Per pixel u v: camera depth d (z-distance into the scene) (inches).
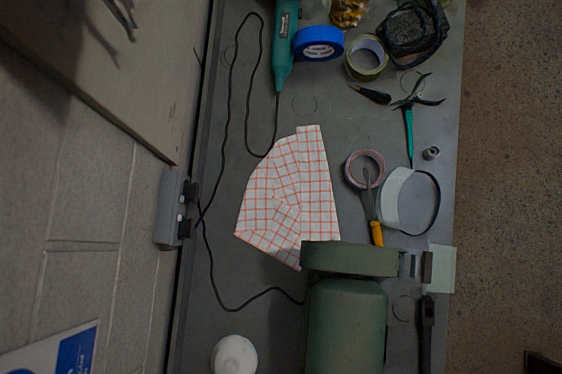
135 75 25.58
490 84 83.57
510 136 82.41
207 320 44.26
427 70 47.12
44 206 18.38
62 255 20.28
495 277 79.47
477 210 80.86
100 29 20.62
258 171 45.30
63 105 19.07
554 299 78.98
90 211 22.78
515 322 78.56
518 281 79.37
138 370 33.78
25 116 16.48
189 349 43.94
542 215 80.71
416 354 43.79
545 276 79.45
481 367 77.71
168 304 41.01
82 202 21.80
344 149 46.19
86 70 19.67
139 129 27.13
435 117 46.53
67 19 17.68
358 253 33.78
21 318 17.53
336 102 46.77
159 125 31.05
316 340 35.60
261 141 46.32
